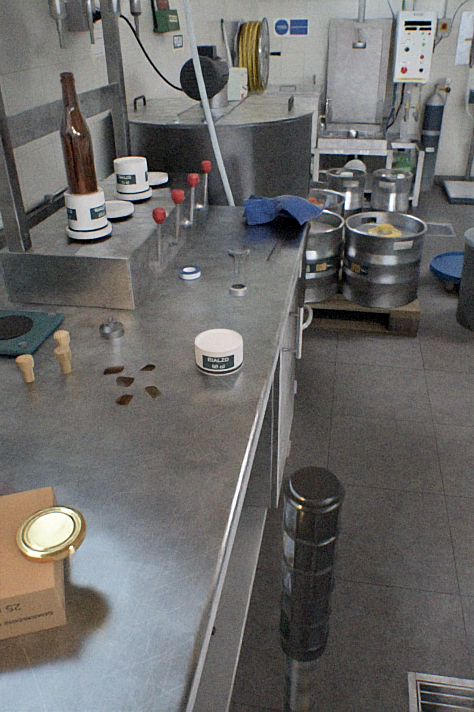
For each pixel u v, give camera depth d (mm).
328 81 4904
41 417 858
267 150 1790
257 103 2071
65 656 536
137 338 1059
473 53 4600
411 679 1402
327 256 2784
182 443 802
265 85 4159
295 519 427
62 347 947
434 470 2043
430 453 2121
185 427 832
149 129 1766
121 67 1526
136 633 556
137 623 566
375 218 3491
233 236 1519
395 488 1971
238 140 1739
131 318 1127
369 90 4917
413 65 4402
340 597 1609
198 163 1767
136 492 722
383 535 1797
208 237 1516
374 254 2695
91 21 1126
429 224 4351
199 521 679
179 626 562
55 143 1671
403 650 1468
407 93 4564
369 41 4723
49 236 1218
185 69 1770
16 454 787
